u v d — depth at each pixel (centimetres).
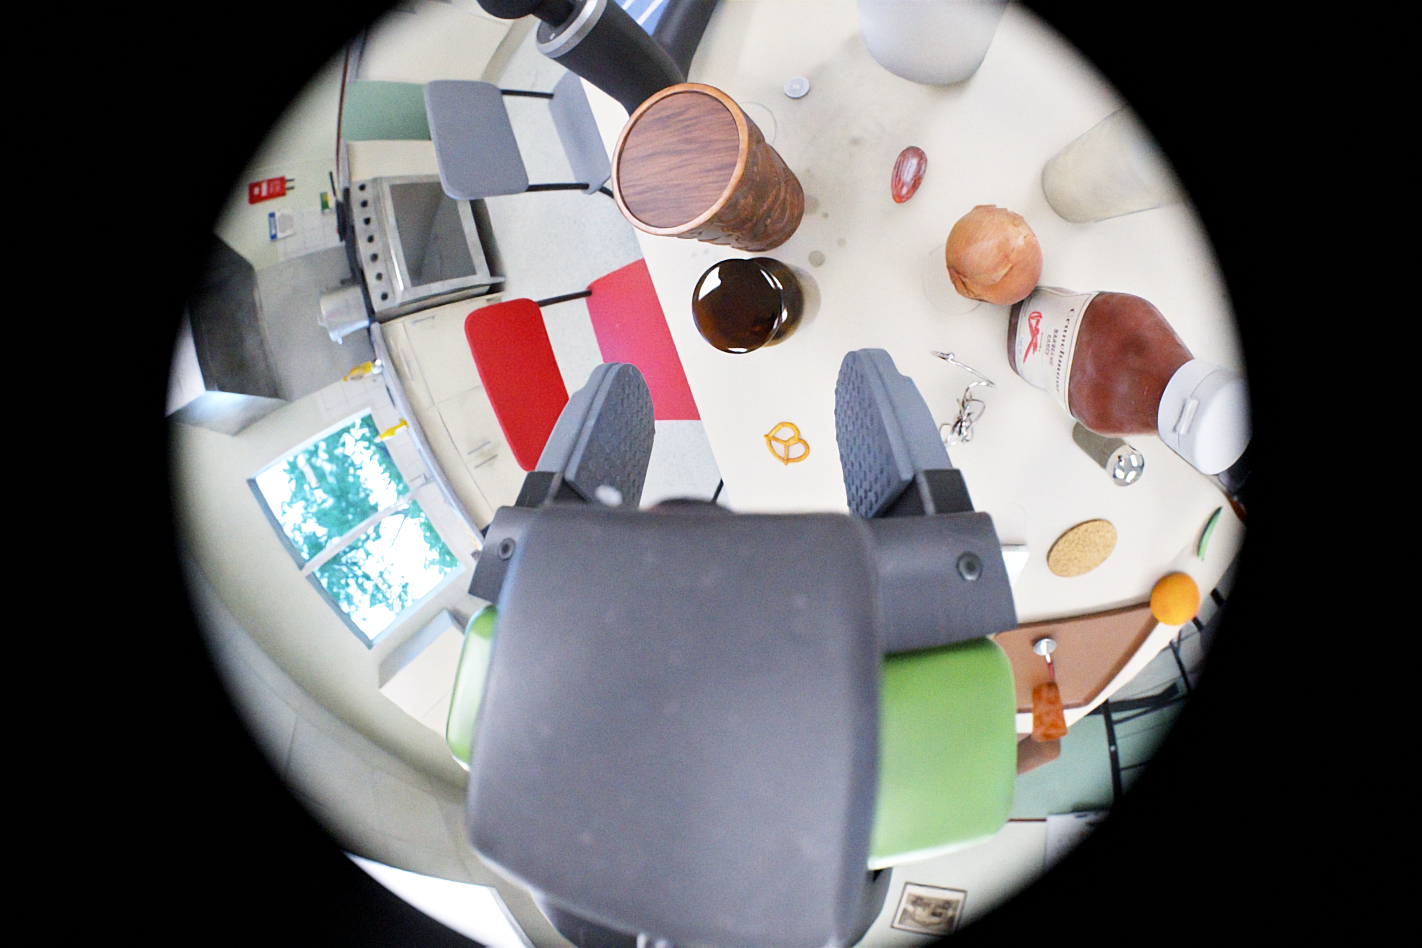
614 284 69.0
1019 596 26.1
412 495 150.6
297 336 79.3
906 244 19.0
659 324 68.8
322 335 94.3
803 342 28.2
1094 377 7.8
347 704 74.4
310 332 86.7
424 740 108.2
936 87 10.1
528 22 49.5
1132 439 12.6
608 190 62.3
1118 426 6.7
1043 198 10.5
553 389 69.9
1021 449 20.7
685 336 34.4
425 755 102.9
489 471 157.8
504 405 60.6
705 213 13.4
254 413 54.5
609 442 7.9
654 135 12.0
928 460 5.0
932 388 23.6
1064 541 20.0
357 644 96.3
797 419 32.6
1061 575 21.2
